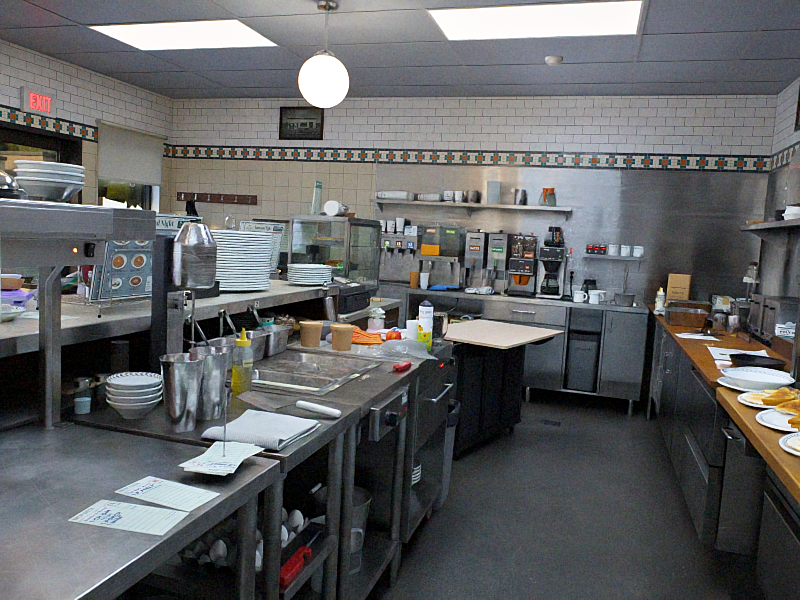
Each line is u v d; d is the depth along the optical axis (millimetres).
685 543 3013
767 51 4220
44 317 1487
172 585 1540
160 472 1266
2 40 5019
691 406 3056
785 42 4021
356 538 2337
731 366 2823
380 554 2346
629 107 5668
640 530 3124
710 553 2928
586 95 5744
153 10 4117
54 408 1513
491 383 4209
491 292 5521
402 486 2532
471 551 2816
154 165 6808
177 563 1606
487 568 2679
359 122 6421
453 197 6195
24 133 5396
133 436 1466
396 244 6072
